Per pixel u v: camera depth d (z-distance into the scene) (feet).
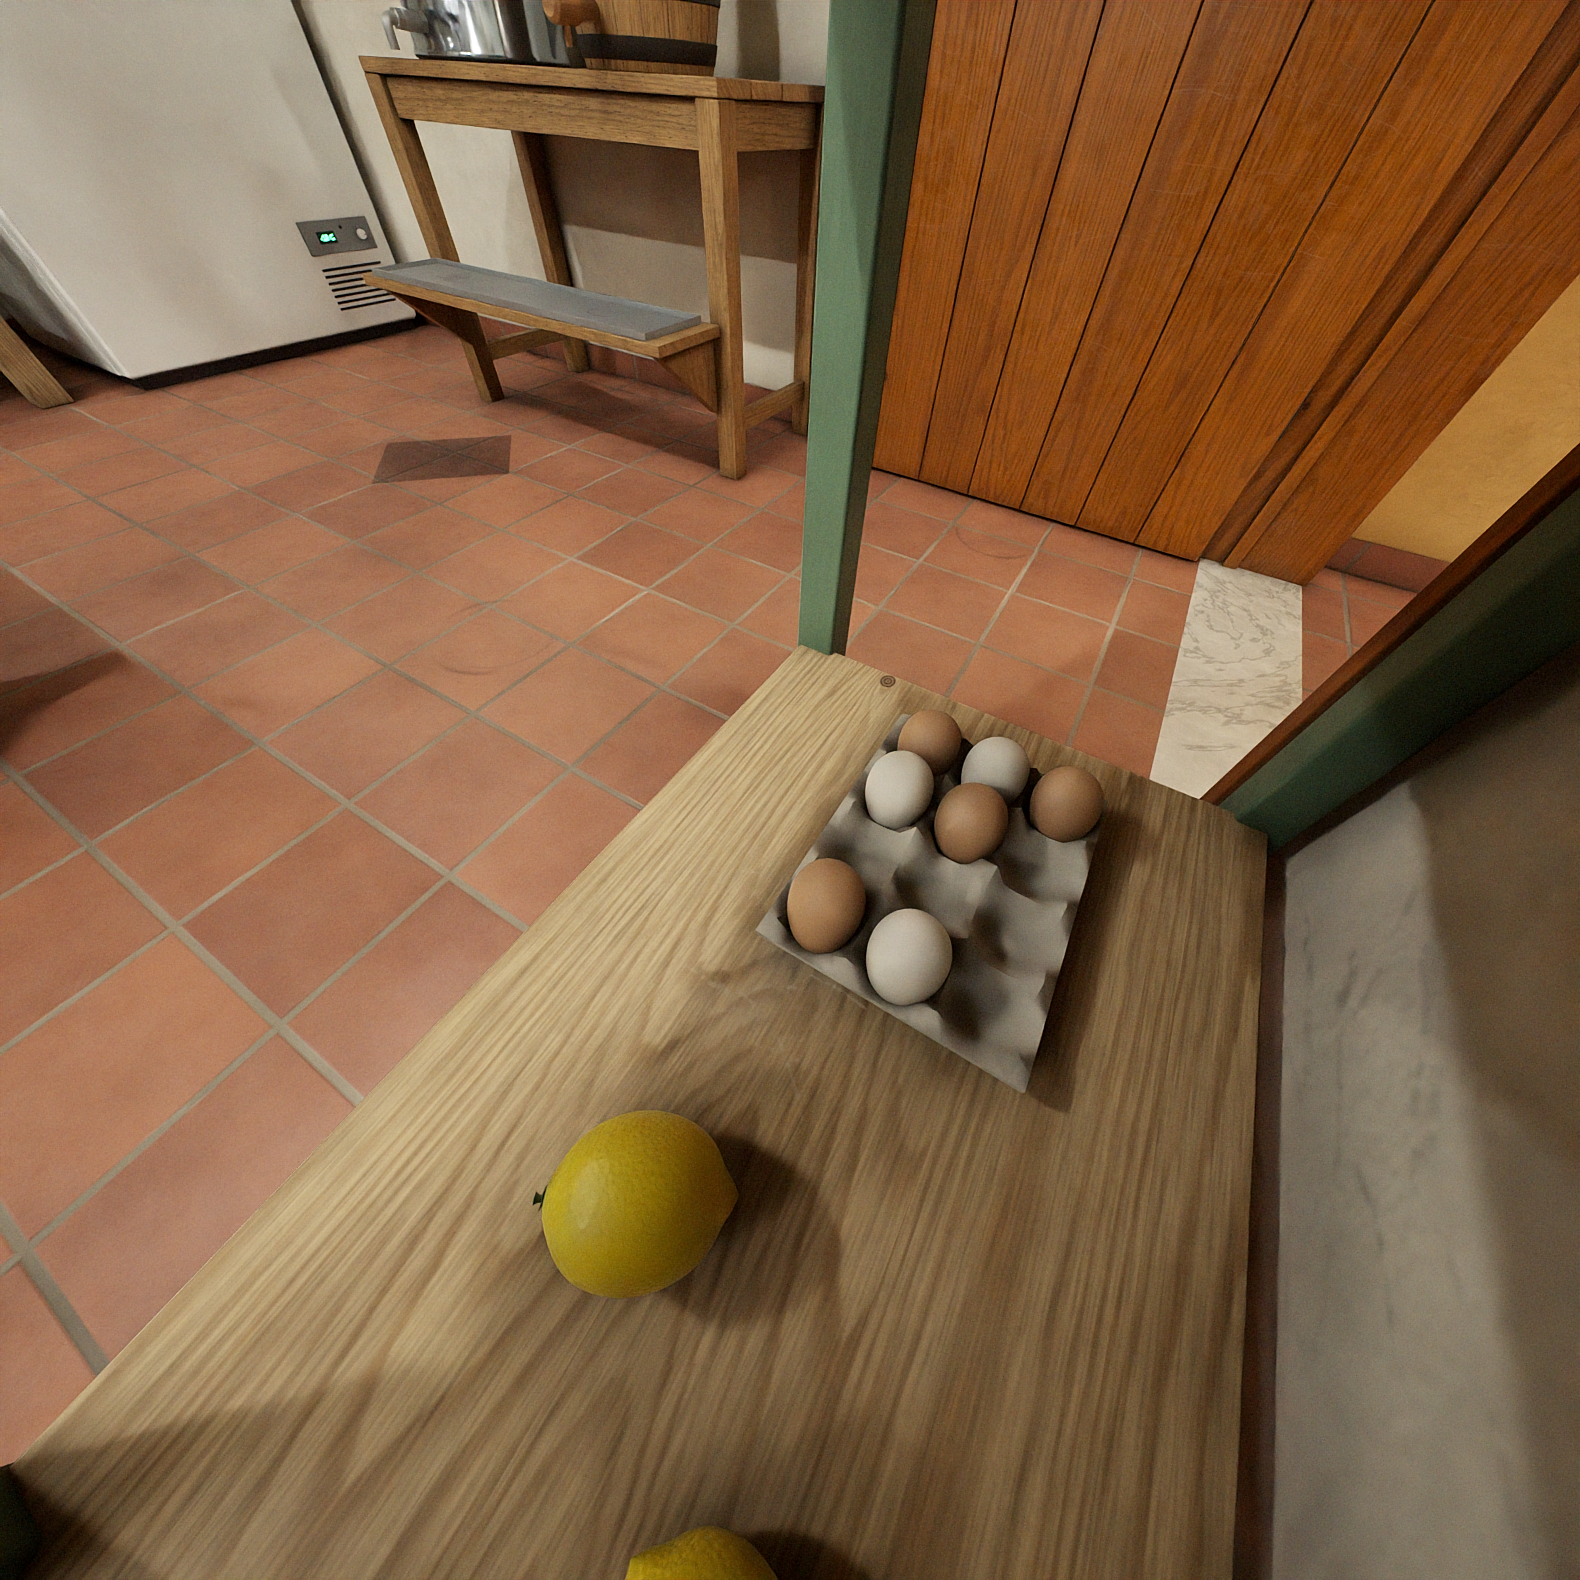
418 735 2.613
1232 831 1.252
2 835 2.196
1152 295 3.133
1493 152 2.415
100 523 3.656
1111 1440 0.671
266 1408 0.659
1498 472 3.259
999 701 2.930
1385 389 3.017
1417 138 2.403
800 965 1.020
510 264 5.667
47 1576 0.581
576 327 3.512
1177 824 1.258
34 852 2.155
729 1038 0.937
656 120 3.138
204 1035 1.779
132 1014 1.809
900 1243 0.778
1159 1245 0.789
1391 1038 0.833
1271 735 1.598
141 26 4.280
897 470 4.554
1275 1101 0.988
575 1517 0.619
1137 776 1.344
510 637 3.094
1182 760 2.716
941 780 1.174
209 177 4.852
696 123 3.054
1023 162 3.056
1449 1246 0.643
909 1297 0.744
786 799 1.257
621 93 3.137
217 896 2.074
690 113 3.037
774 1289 0.743
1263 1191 0.923
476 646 3.034
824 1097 0.887
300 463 4.315
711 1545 0.545
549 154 4.766
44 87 4.055
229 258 5.142
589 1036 0.930
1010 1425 0.675
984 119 3.026
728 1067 0.909
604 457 4.612
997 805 1.062
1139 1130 0.877
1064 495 4.032
